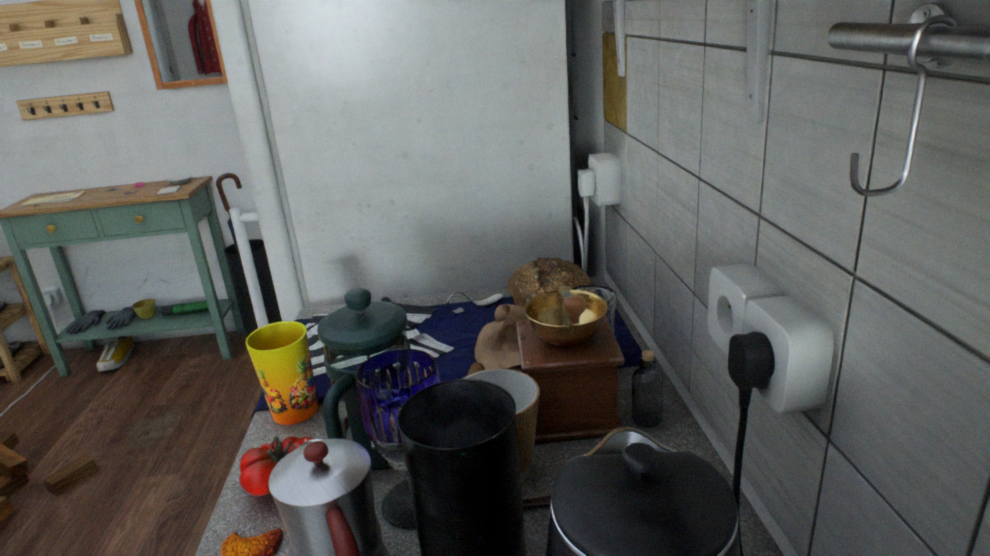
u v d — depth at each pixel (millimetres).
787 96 537
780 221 572
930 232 390
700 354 805
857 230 463
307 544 544
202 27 2681
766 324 540
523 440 713
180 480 2175
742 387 545
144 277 3078
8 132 2762
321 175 1193
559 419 806
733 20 617
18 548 1921
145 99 2774
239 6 1074
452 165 1212
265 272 2933
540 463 775
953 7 352
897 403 438
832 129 479
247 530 705
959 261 369
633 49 941
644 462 405
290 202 1206
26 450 2393
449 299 1155
